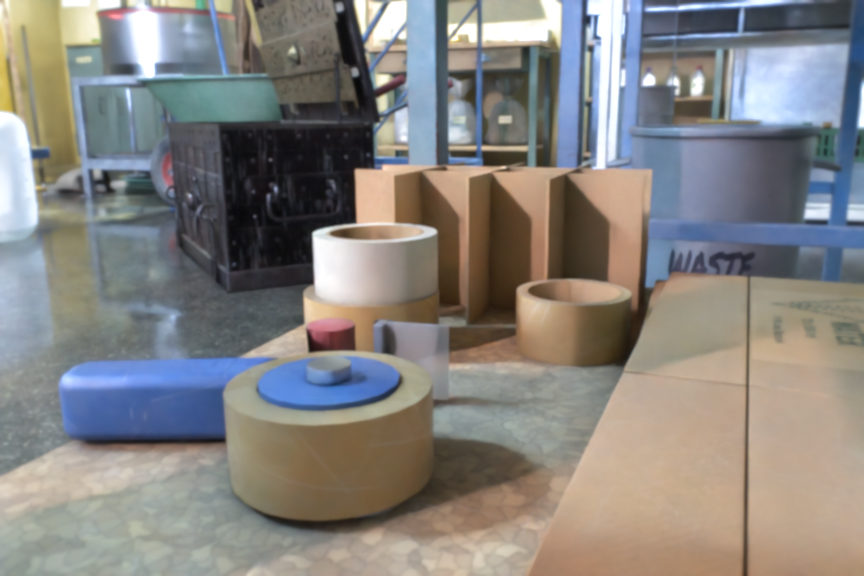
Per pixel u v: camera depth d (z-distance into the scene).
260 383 0.384
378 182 0.763
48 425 1.067
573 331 0.570
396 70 4.958
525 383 0.540
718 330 0.522
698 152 1.142
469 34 5.180
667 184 1.186
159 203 3.701
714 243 1.164
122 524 0.360
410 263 0.577
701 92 4.487
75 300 1.784
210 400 0.434
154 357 1.359
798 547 0.264
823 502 0.294
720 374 0.436
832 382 0.421
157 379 0.433
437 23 0.859
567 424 0.469
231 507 0.375
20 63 6.147
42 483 0.401
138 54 3.752
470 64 4.766
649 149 1.208
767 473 0.318
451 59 4.805
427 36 0.865
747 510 0.295
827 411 0.381
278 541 0.345
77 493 0.390
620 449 0.341
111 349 1.409
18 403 1.149
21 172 2.576
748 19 2.533
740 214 1.145
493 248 0.733
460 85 4.934
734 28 2.554
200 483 0.399
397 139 5.159
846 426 0.363
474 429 0.463
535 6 4.977
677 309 0.578
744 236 0.960
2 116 2.526
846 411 0.381
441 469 0.412
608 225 0.687
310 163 1.882
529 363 0.583
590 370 0.566
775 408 0.386
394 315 0.573
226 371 0.438
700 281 0.671
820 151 2.796
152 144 5.932
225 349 1.401
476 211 0.685
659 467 0.324
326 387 0.377
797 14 2.477
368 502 0.354
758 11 2.517
